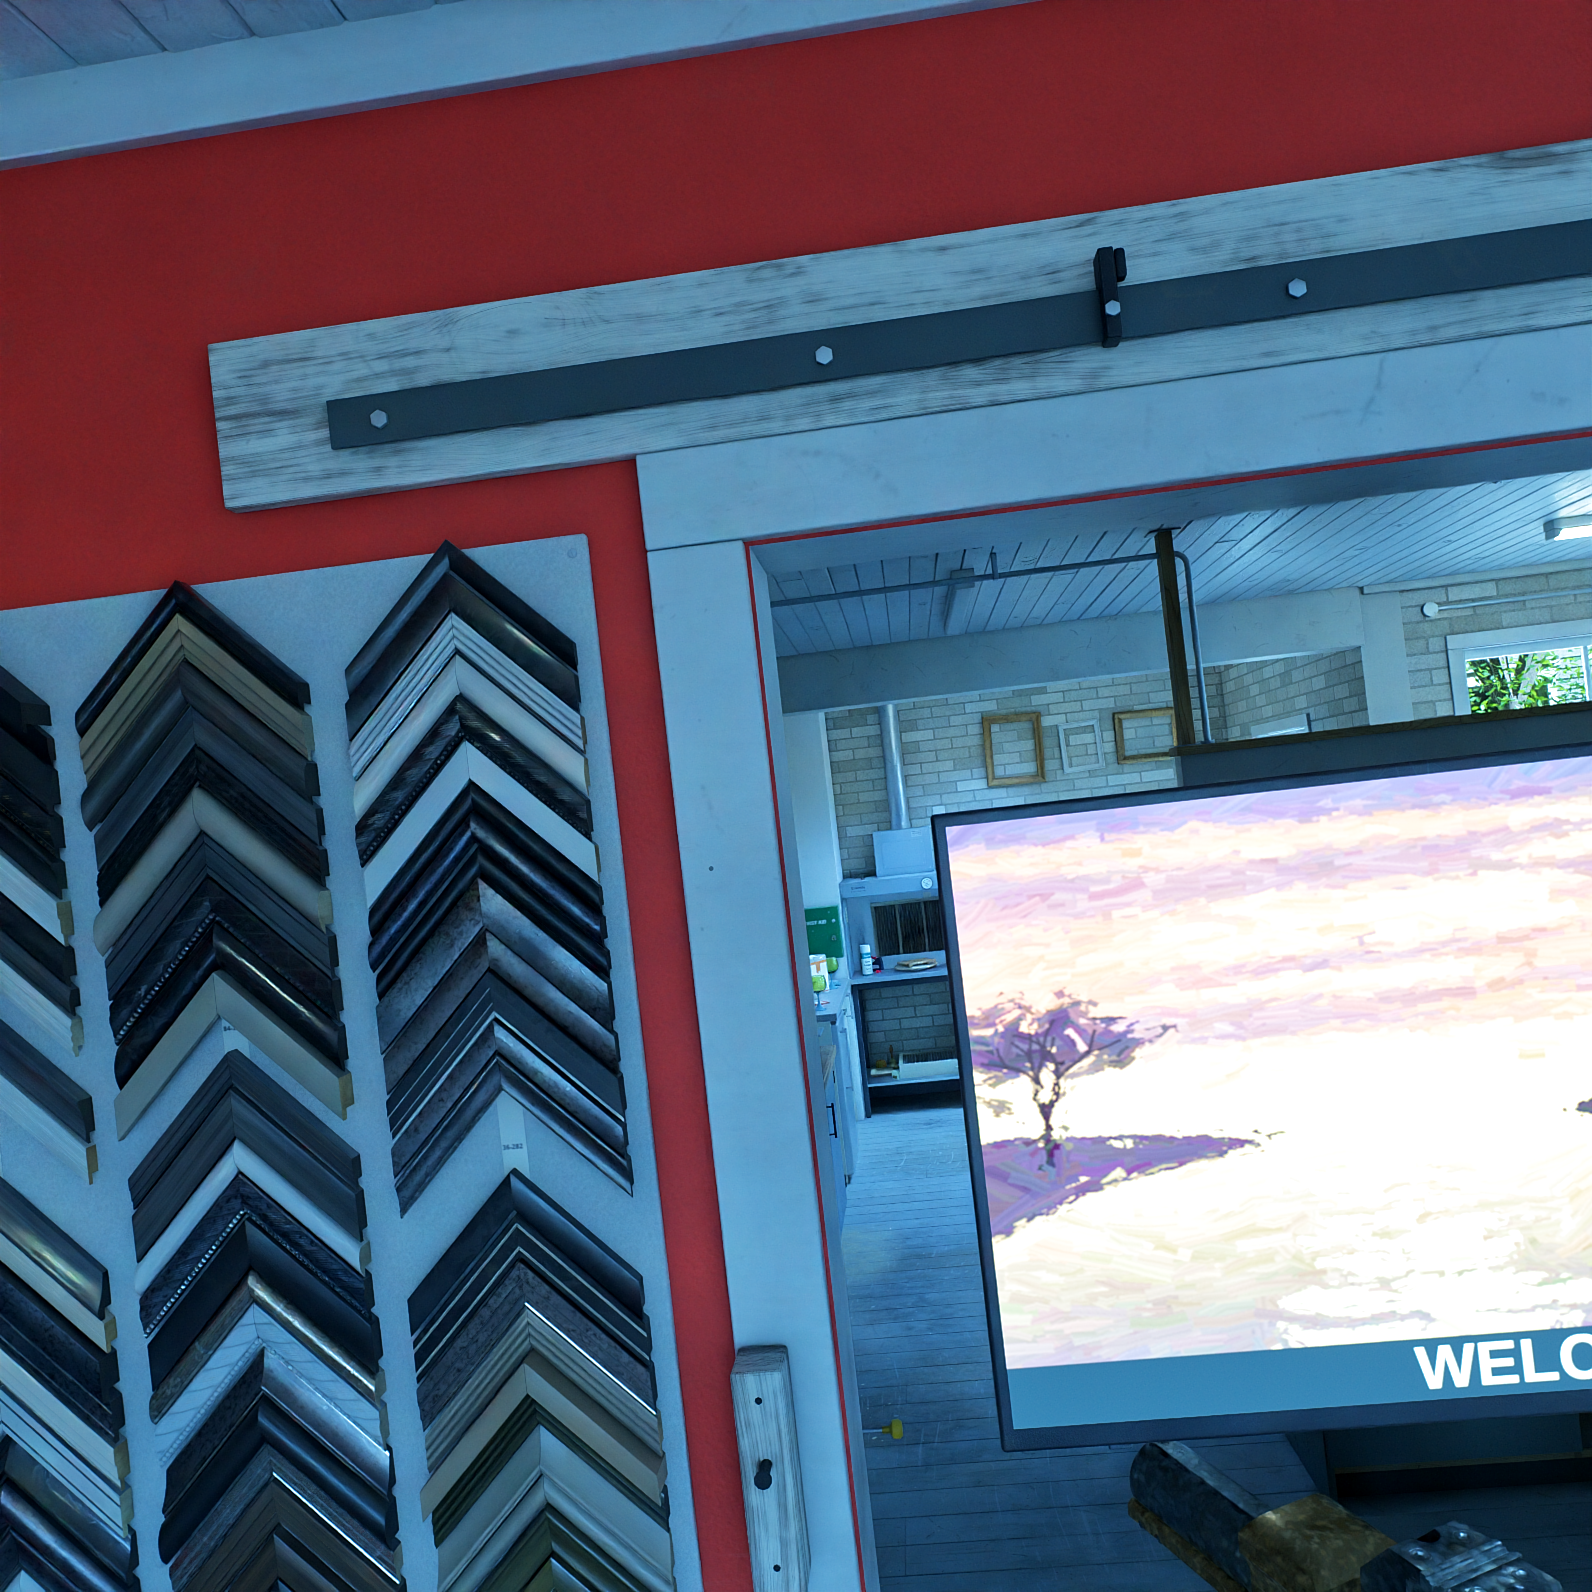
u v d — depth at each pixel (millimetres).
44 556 1280
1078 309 1148
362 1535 1217
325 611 1243
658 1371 1214
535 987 1207
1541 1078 965
